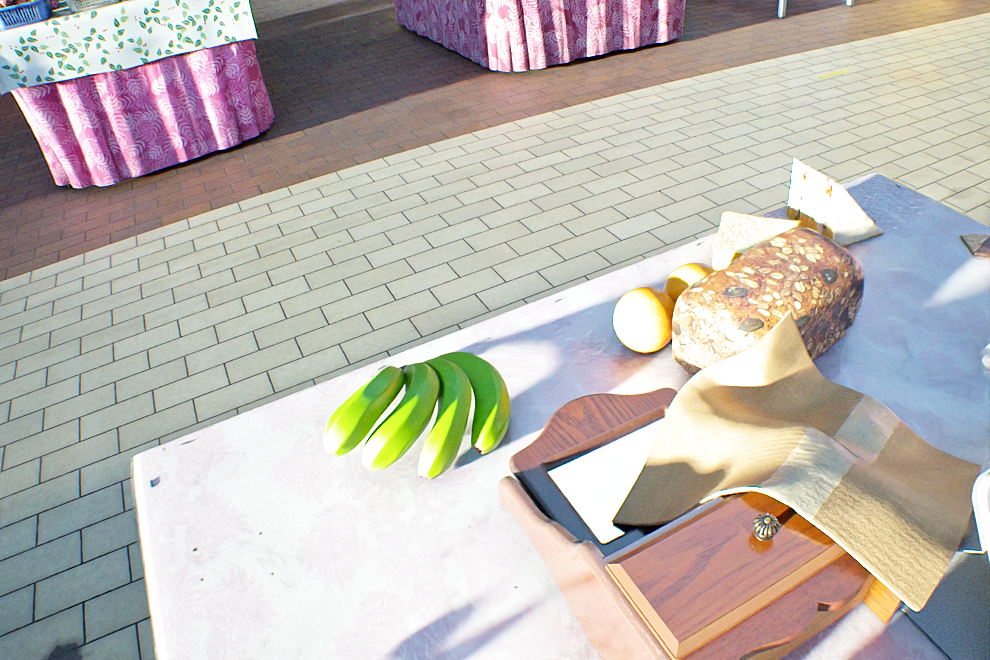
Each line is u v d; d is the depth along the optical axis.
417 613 0.601
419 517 0.688
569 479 0.667
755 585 0.454
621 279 0.994
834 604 0.448
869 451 0.648
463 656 0.565
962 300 0.893
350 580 0.633
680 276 0.857
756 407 0.729
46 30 2.960
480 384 0.771
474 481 0.720
